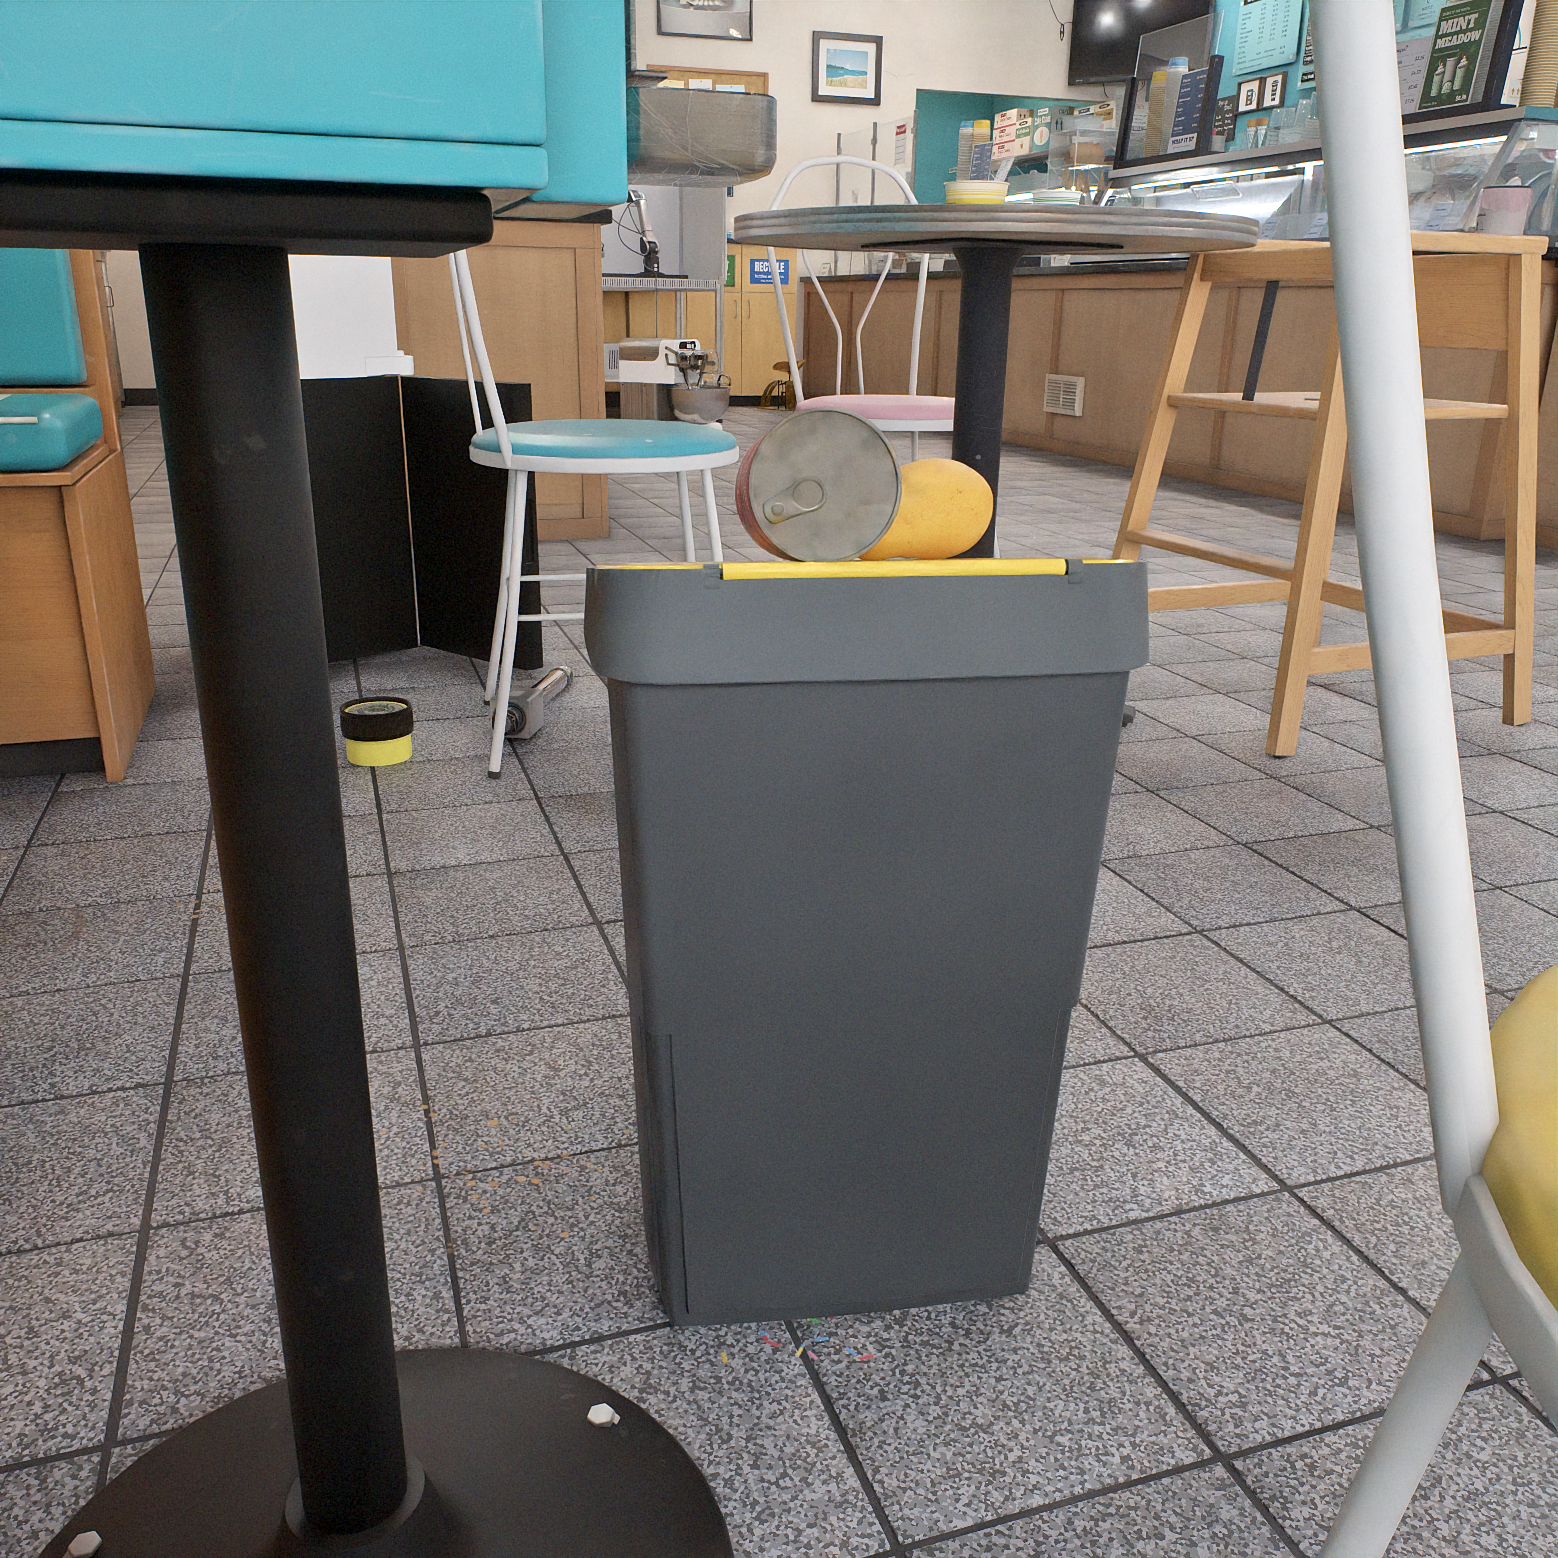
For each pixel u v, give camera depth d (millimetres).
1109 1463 787
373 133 385
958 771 767
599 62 442
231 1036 1226
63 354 2006
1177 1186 1037
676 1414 816
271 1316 890
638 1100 887
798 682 734
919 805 771
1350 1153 1081
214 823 524
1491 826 1778
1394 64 267
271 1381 836
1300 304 4714
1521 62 6650
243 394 464
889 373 8080
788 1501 758
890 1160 855
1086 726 773
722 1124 829
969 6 9023
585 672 2451
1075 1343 877
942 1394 835
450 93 387
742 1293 877
